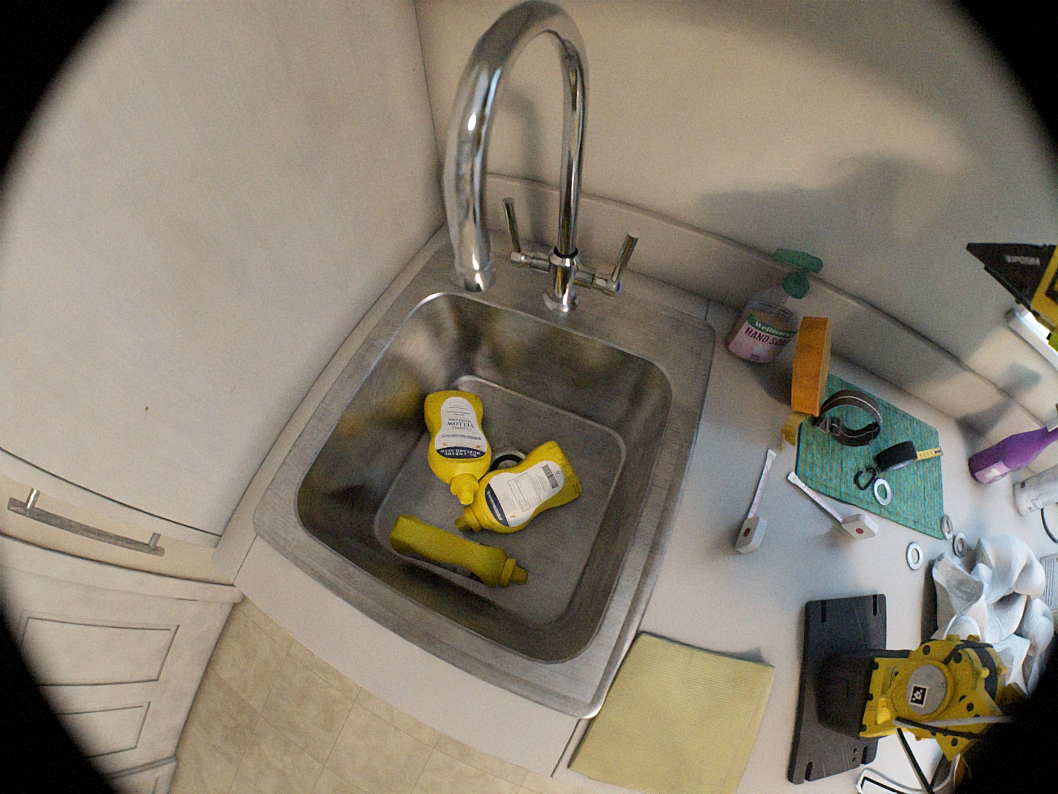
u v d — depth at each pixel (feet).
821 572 1.065
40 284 0.361
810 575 1.065
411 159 1.474
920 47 0.460
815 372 1.109
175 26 0.375
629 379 1.656
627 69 1.015
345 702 2.982
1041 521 0.976
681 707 0.873
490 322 1.742
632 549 1.141
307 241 1.154
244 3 0.486
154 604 2.221
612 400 1.843
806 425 1.339
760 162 1.089
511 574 1.503
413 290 1.677
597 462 1.973
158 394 0.774
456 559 1.445
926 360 1.232
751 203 1.242
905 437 1.297
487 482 1.731
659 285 1.707
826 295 1.321
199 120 0.587
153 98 0.441
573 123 0.924
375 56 0.990
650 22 0.840
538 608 1.618
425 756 2.754
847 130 0.819
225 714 2.659
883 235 1.021
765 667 0.887
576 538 1.782
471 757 2.779
